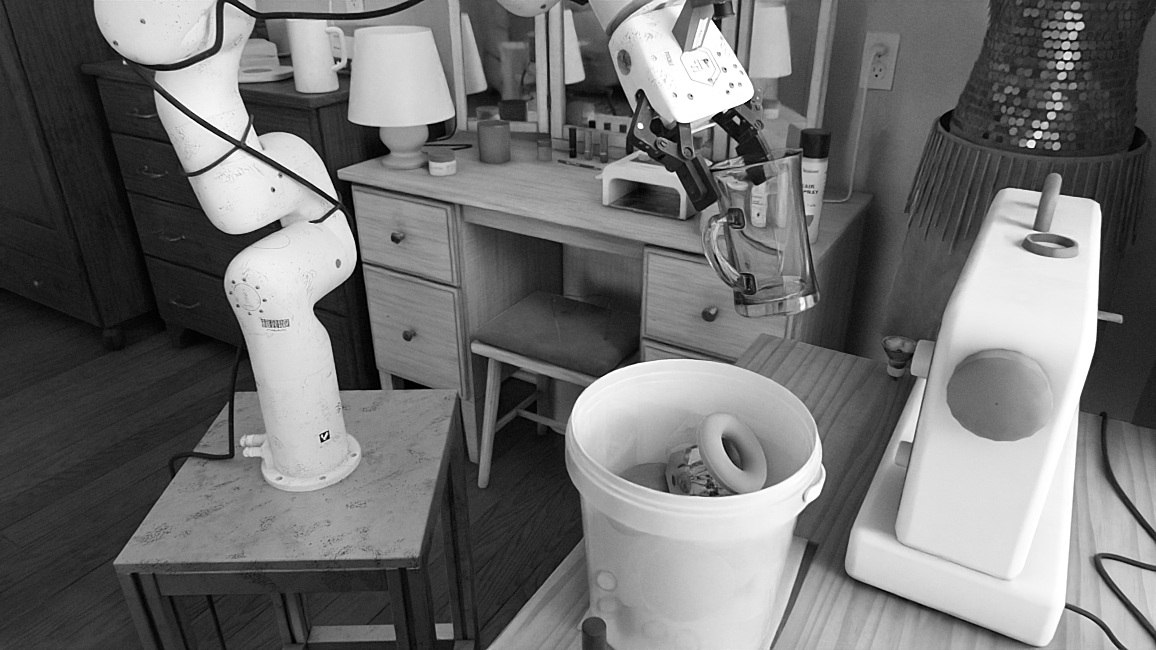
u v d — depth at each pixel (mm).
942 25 1548
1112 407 1661
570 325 1826
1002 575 638
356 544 912
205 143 832
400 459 1057
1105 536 780
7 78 2241
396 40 1718
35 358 2593
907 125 1652
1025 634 647
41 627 1602
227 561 889
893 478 757
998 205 793
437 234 1798
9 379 2473
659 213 1569
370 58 1730
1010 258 662
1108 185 1065
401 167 1870
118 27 719
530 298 1958
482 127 1879
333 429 1004
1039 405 547
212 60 833
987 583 648
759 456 671
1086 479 860
